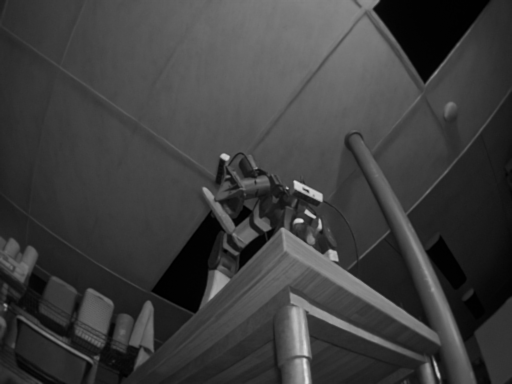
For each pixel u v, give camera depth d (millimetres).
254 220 923
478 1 1051
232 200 853
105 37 1212
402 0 1141
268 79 1405
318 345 562
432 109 1483
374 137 1593
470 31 1166
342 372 667
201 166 1663
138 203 1792
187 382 584
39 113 1383
